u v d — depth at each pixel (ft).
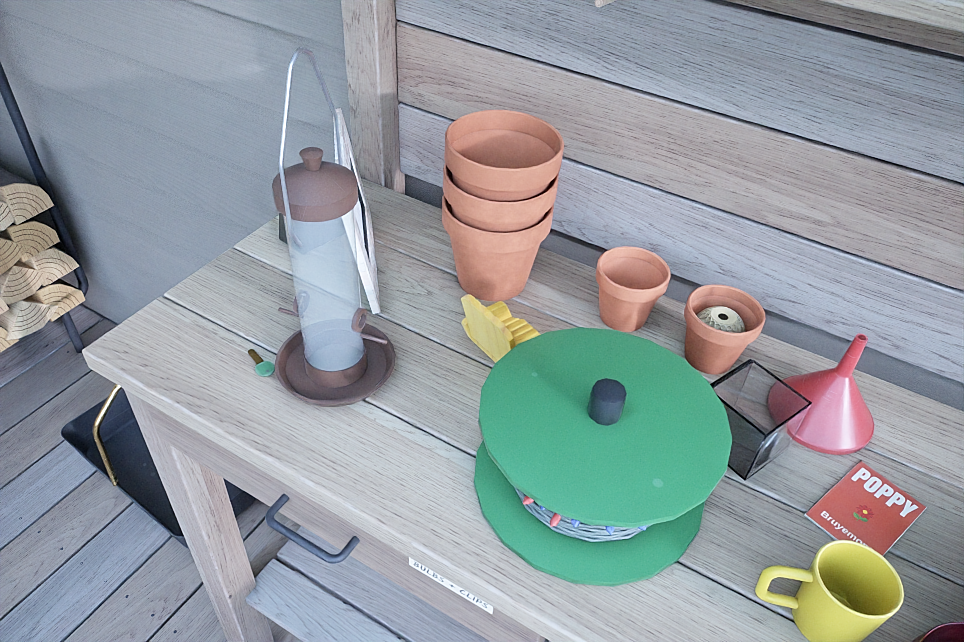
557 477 2.146
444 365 2.942
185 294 3.176
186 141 4.938
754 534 2.447
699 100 2.889
